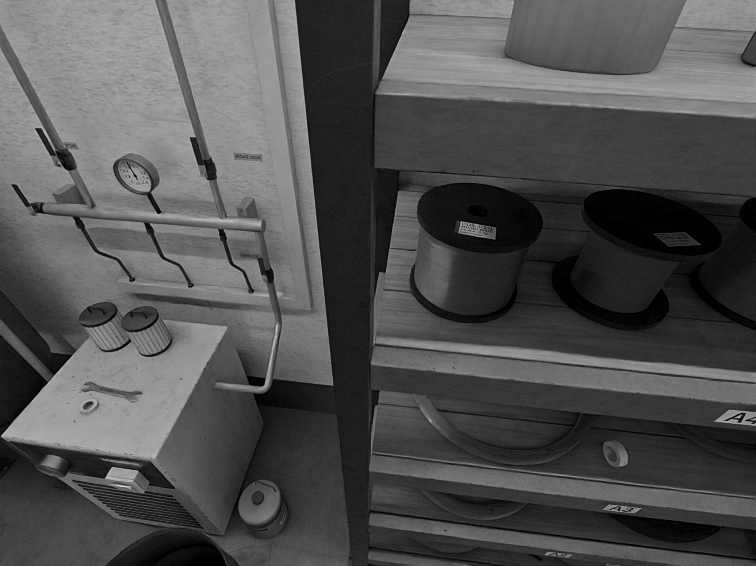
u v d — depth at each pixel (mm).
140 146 1069
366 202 376
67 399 1142
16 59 857
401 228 846
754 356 590
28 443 1057
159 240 1301
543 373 559
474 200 623
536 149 326
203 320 1571
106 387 1177
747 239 612
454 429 880
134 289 1436
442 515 1124
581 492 807
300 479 1721
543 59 389
